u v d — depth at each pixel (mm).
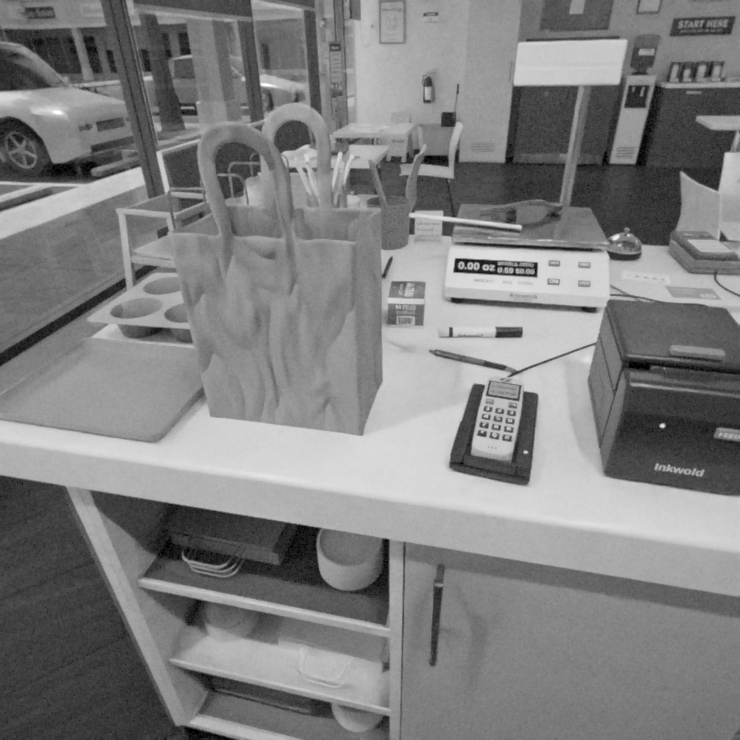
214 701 1100
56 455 653
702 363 527
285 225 522
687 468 539
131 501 806
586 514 532
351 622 763
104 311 885
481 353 818
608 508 538
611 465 561
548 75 1017
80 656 1309
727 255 1055
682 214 2431
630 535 514
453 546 579
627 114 6198
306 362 612
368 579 808
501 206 1052
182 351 816
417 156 2917
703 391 506
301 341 598
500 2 5897
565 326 890
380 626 756
